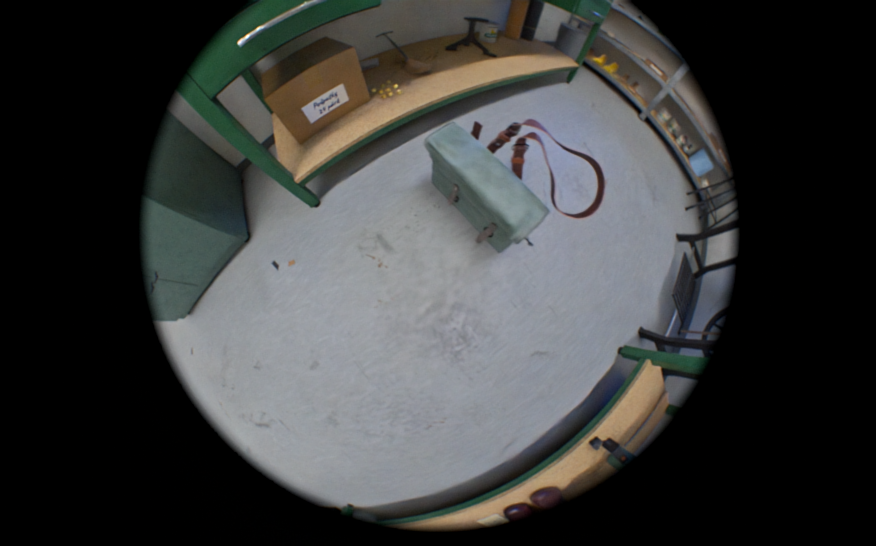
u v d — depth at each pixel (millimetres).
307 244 607
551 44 1190
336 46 379
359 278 579
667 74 528
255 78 410
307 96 406
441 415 449
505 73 648
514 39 818
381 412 447
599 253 605
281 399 422
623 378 442
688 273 458
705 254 538
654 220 654
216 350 437
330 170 696
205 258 418
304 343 506
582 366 482
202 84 108
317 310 543
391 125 571
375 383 480
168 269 259
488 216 485
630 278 572
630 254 602
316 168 508
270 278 566
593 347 501
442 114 784
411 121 769
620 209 664
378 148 724
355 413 439
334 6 170
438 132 441
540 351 511
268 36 143
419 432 426
